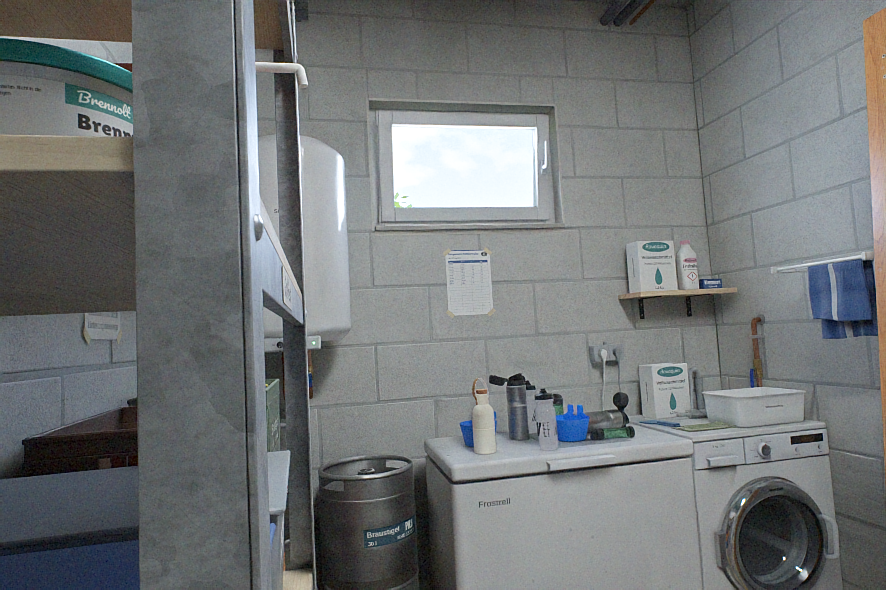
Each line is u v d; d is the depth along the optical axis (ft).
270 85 8.134
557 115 9.039
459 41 8.803
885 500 6.604
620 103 9.296
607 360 8.672
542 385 8.594
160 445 0.574
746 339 8.661
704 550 6.804
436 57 8.700
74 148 0.594
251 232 0.622
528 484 6.258
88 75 0.786
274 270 1.098
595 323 8.869
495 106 8.902
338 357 7.996
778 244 7.985
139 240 0.587
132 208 0.758
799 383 7.726
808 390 7.586
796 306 7.727
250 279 0.607
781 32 7.797
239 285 0.604
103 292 1.786
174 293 0.590
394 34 8.591
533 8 9.119
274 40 2.827
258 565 0.584
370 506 6.532
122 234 0.922
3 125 0.731
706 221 9.495
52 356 3.346
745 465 7.022
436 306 8.359
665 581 6.497
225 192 0.609
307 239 6.663
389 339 8.169
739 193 8.680
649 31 9.537
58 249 1.021
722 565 6.729
